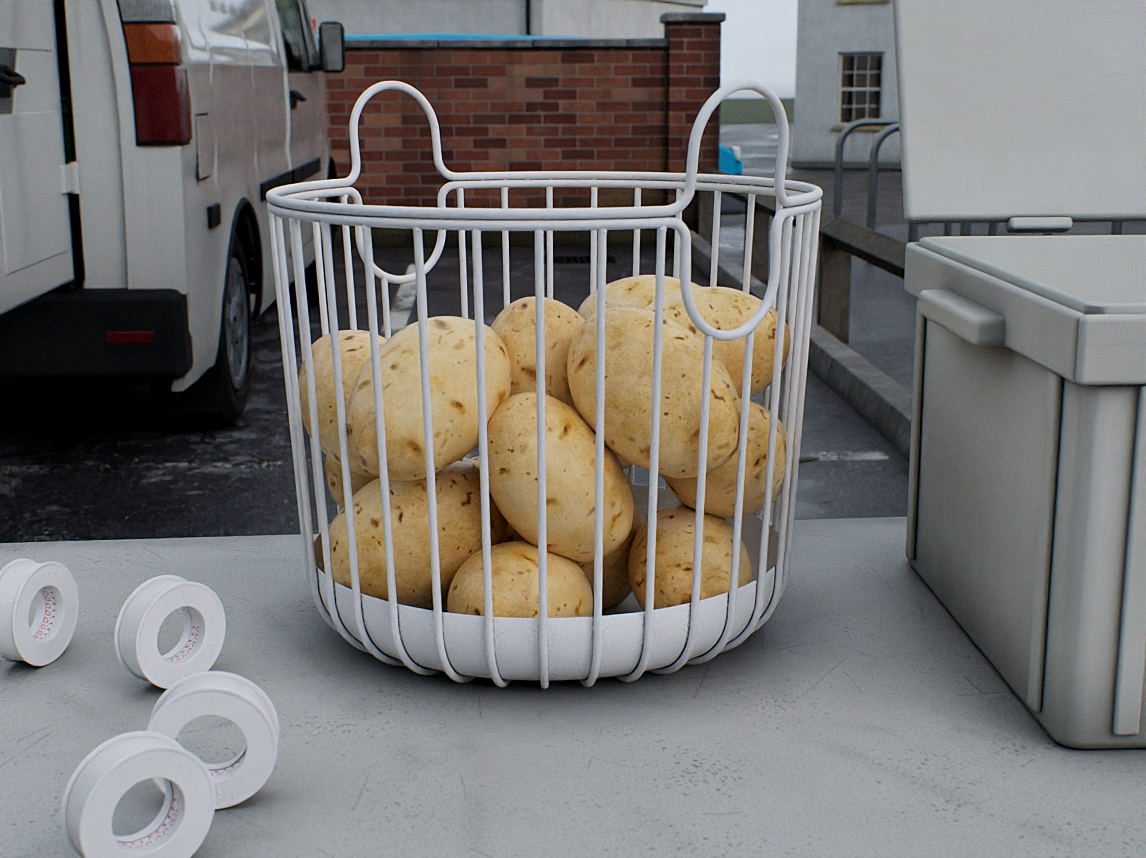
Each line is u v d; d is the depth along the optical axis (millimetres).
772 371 871
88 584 966
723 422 764
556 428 770
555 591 776
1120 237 963
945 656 839
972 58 985
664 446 765
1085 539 696
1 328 3904
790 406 816
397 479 774
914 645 856
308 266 7106
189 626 814
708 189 952
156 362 3944
